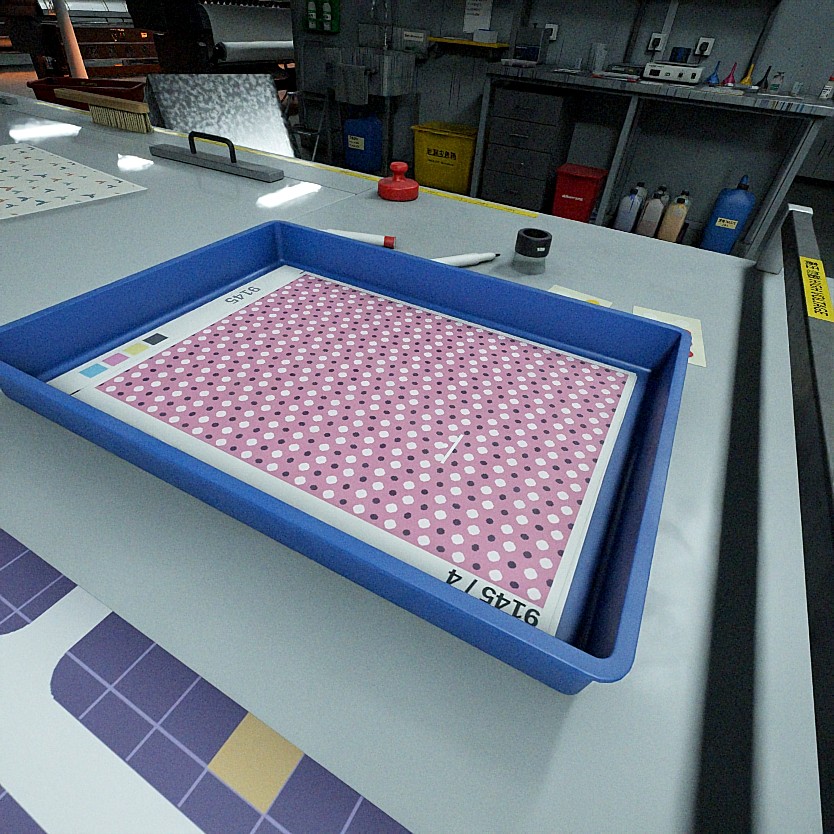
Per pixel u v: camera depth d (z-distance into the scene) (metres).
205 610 0.269
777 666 0.265
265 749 0.221
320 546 0.273
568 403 0.423
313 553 0.284
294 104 6.788
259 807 0.205
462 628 0.251
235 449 0.355
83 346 0.433
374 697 0.241
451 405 0.411
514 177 3.508
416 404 0.409
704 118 3.320
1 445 0.353
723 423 0.427
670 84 2.888
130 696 0.234
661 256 0.727
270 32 5.740
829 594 0.212
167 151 0.950
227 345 0.459
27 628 0.255
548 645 0.215
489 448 0.373
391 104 4.289
